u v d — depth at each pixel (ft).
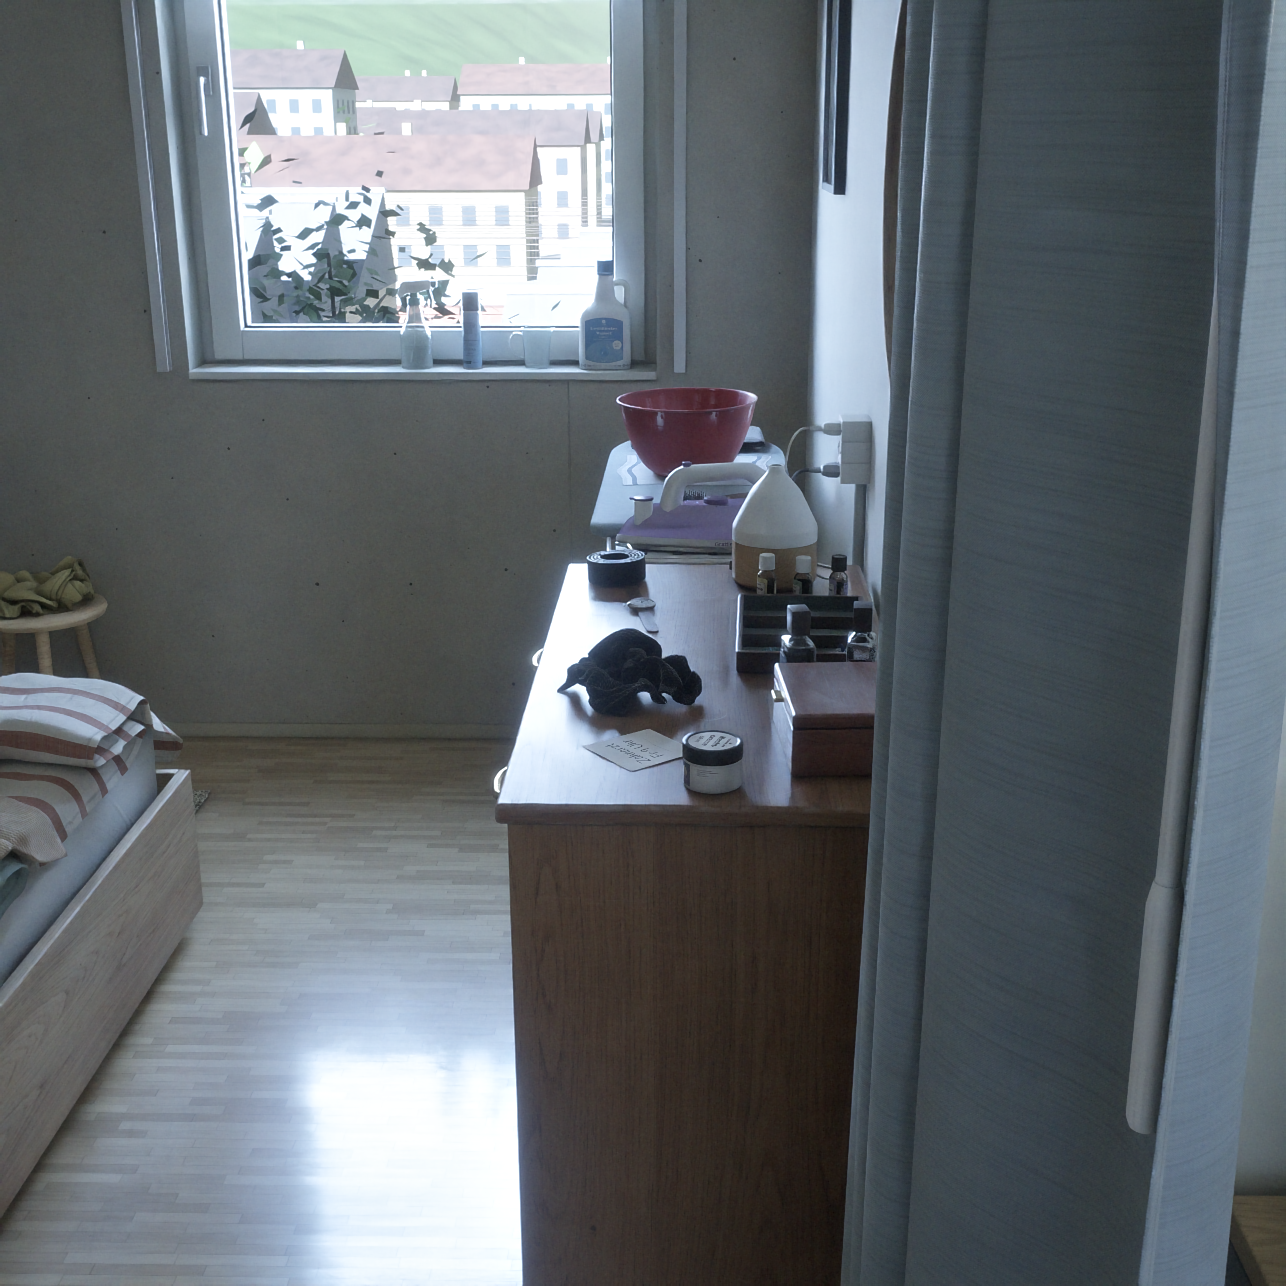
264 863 11.606
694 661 6.611
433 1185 8.061
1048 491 2.412
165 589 13.667
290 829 12.167
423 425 13.163
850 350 9.254
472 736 13.944
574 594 7.573
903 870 2.941
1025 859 2.582
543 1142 5.618
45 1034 8.070
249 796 12.774
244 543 13.520
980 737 2.613
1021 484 2.449
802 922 5.326
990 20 2.378
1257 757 2.573
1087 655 2.421
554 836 5.262
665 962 5.388
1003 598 2.518
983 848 2.650
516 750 5.673
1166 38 2.131
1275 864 3.961
